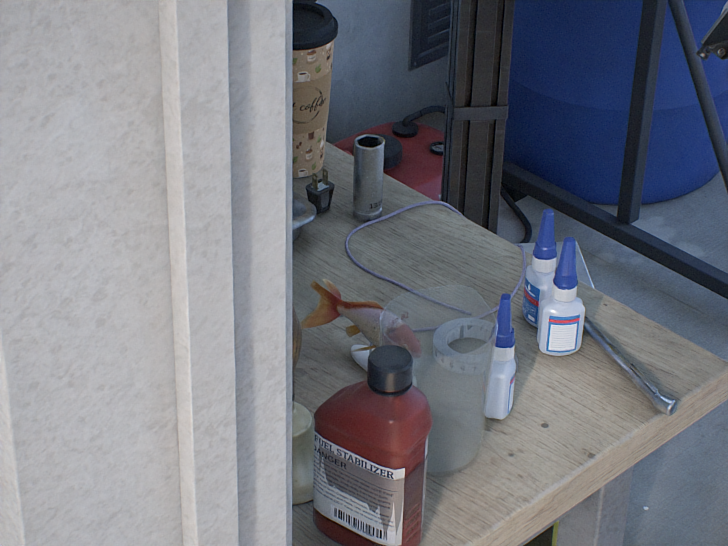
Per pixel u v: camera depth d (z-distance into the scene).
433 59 3.553
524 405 1.453
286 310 0.881
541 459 1.397
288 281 0.881
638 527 2.605
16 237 0.732
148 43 0.738
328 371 1.485
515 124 3.345
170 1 0.725
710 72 3.222
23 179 0.722
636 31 3.123
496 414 1.429
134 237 0.782
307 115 1.699
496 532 1.334
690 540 2.584
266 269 0.855
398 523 1.267
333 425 1.247
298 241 1.648
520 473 1.382
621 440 1.419
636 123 3.071
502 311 1.387
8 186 0.717
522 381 1.479
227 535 0.904
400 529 1.271
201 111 0.760
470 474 1.380
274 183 0.833
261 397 0.896
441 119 3.606
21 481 0.797
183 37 0.734
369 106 3.486
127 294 0.794
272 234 0.847
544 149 3.314
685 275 3.096
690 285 3.130
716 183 3.421
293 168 1.734
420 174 3.103
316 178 1.667
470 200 2.077
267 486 0.932
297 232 1.641
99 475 0.833
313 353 1.505
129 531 0.866
